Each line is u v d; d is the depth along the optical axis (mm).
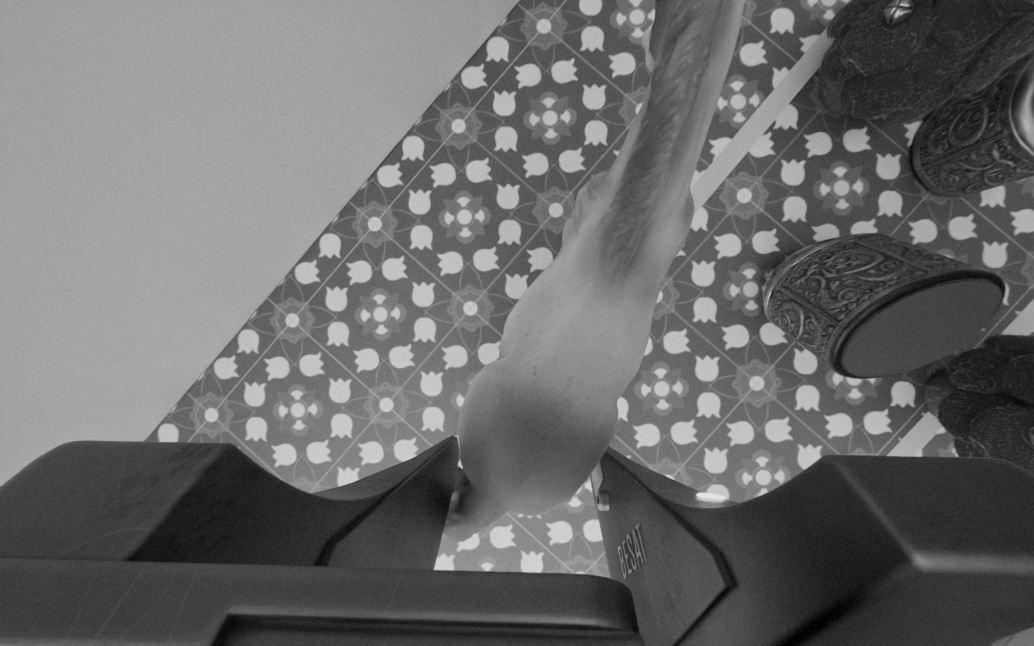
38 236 122
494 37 234
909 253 168
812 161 227
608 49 231
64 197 120
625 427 231
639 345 118
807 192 227
